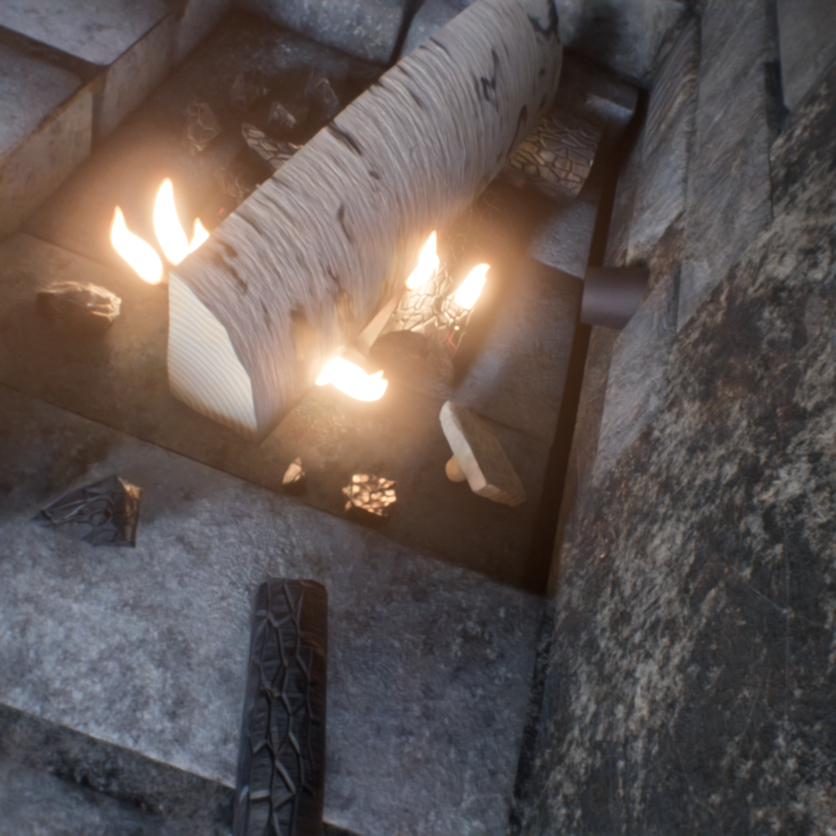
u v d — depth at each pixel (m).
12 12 0.661
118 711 0.370
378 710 0.407
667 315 0.531
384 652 0.426
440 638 0.440
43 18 0.668
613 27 0.879
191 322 0.465
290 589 0.391
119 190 0.661
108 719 0.367
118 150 0.689
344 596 0.439
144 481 0.446
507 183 0.824
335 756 0.388
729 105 0.578
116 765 0.362
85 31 0.673
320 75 0.787
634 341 0.568
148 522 0.432
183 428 0.544
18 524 0.409
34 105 0.601
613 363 0.593
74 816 0.344
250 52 0.833
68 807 0.345
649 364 0.519
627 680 0.365
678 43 0.850
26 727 0.356
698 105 0.703
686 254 0.535
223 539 0.439
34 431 0.445
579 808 0.358
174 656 0.392
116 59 0.668
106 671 0.382
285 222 0.490
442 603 0.453
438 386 0.632
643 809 0.310
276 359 0.494
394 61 0.926
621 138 1.560
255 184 0.682
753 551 0.308
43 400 0.461
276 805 0.333
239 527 0.446
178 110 0.747
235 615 0.416
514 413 0.638
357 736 0.397
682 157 0.661
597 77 0.886
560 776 0.385
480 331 0.682
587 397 0.650
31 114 0.596
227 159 0.723
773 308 0.377
